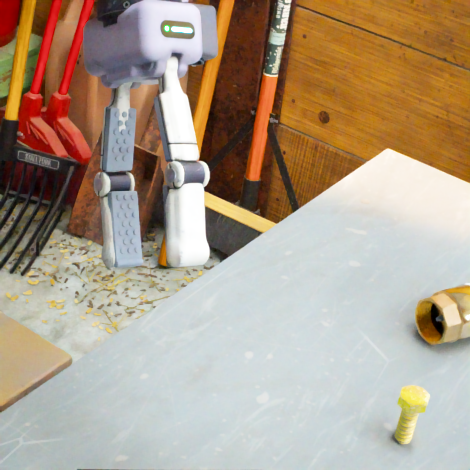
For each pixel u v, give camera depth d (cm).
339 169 233.7
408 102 216.2
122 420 58.6
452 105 210.3
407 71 213.4
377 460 58.1
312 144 235.4
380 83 218.4
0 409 76.6
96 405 59.4
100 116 247.5
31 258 228.5
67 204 251.7
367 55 217.5
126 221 50.4
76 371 61.6
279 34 215.9
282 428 59.5
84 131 252.9
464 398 63.2
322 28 221.4
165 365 62.9
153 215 248.2
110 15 47.4
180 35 46.8
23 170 239.3
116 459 56.1
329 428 59.9
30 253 233.2
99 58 48.5
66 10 246.2
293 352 65.2
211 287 69.9
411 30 208.9
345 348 66.1
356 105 224.3
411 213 80.4
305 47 226.0
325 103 228.9
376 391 63.0
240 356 64.4
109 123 49.8
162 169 252.1
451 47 205.0
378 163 86.4
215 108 246.3
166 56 46.6
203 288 69.7
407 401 57.3
